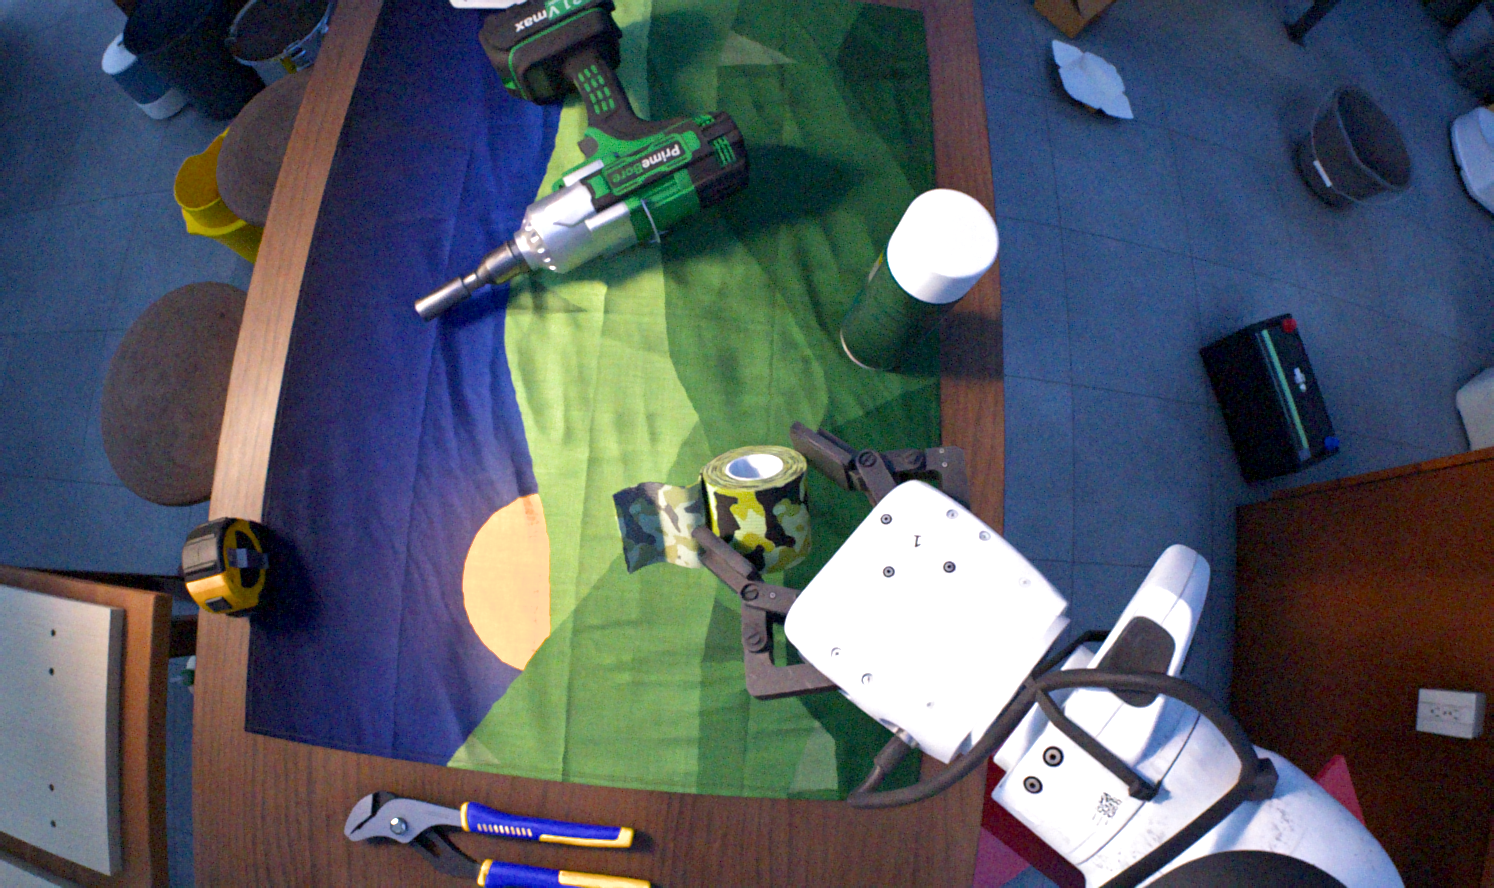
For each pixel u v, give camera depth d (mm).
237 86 1436
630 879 512
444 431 559
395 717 532
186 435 753
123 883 511
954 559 294
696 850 523
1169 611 204
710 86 597
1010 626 272
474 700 535
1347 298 1481
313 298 573
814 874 521
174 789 1333
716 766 530
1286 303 1475
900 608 292
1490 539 723
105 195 1504
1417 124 1574
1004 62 1542
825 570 316
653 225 518
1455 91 1609
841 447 355
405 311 571
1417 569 878
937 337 569
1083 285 1470
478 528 550
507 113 593
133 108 1538
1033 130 1518
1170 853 182
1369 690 958
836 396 563
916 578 296
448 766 528
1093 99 1486
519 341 567
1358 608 1014
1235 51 1574
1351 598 1035
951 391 565
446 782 528
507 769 529
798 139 590
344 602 543
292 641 539
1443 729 746
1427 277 1499
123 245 1485
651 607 544
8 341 1458
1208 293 1473
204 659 537
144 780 524
